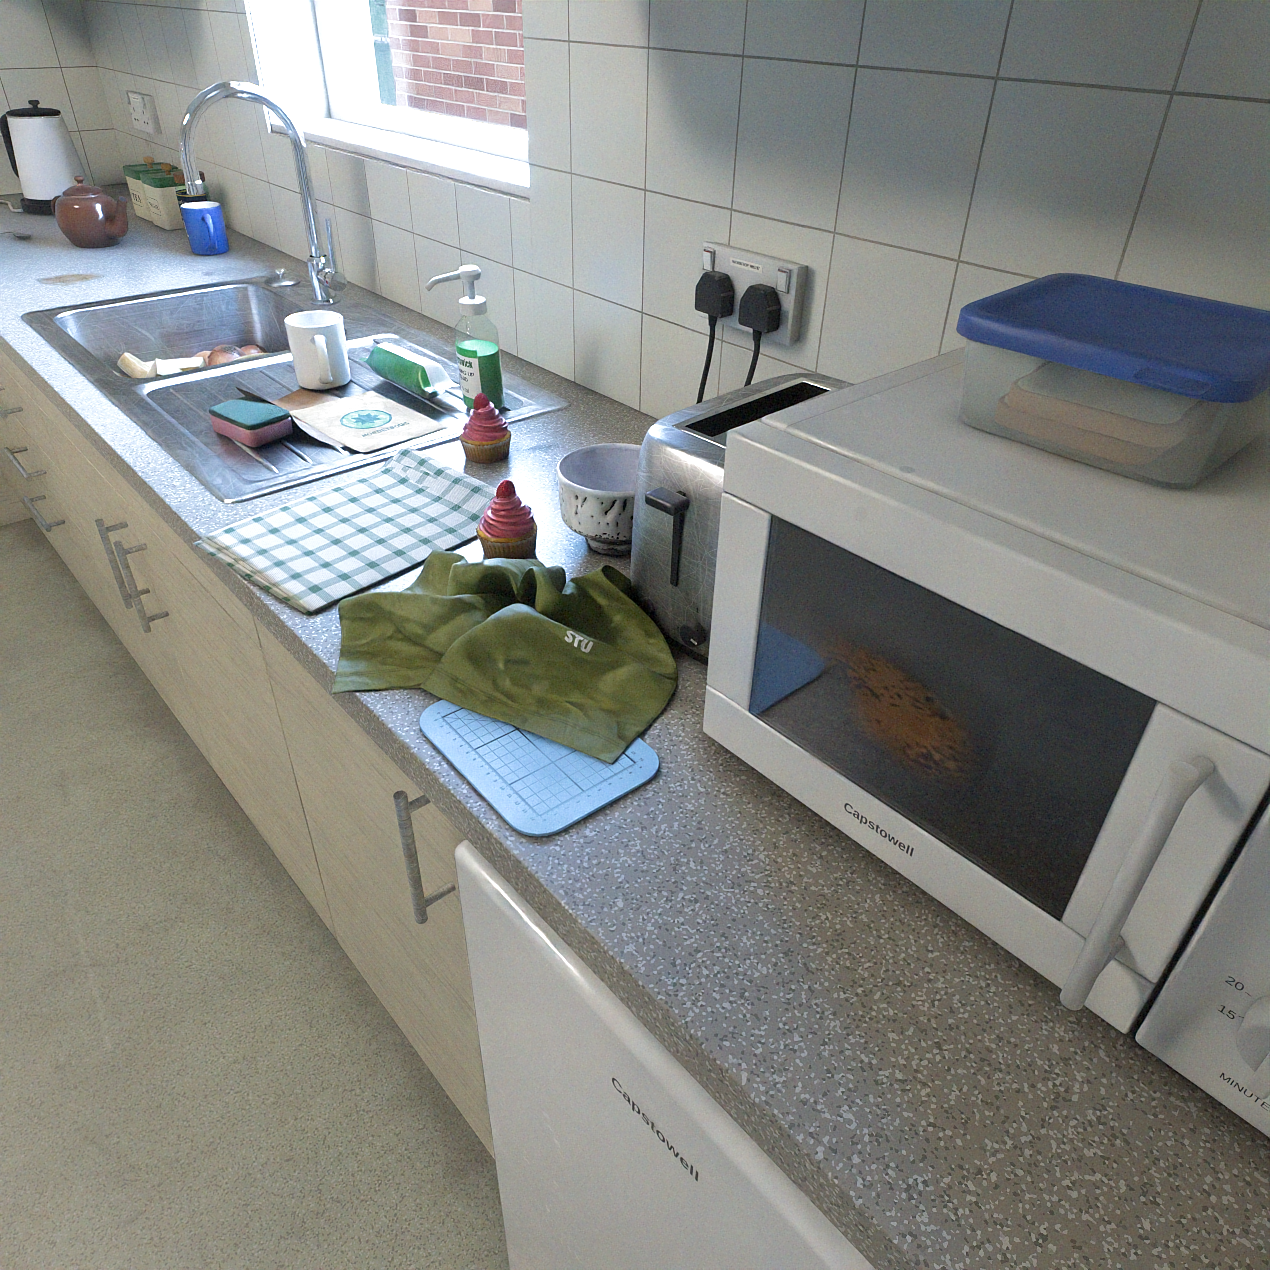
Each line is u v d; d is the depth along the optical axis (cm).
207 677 149.2
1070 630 46.1
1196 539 48.1
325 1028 152.3
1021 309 57.9
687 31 102.5
